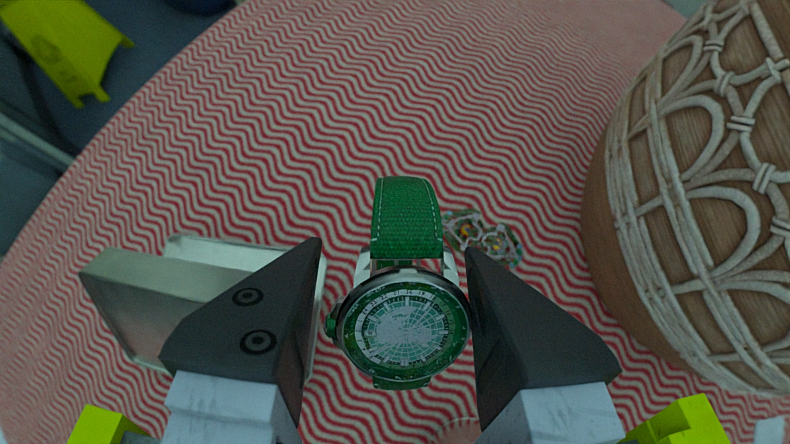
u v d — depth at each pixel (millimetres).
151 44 1430
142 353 263
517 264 326
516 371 67
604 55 422
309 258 99
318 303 322
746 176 120
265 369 59
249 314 72
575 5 456
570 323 80
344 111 387
